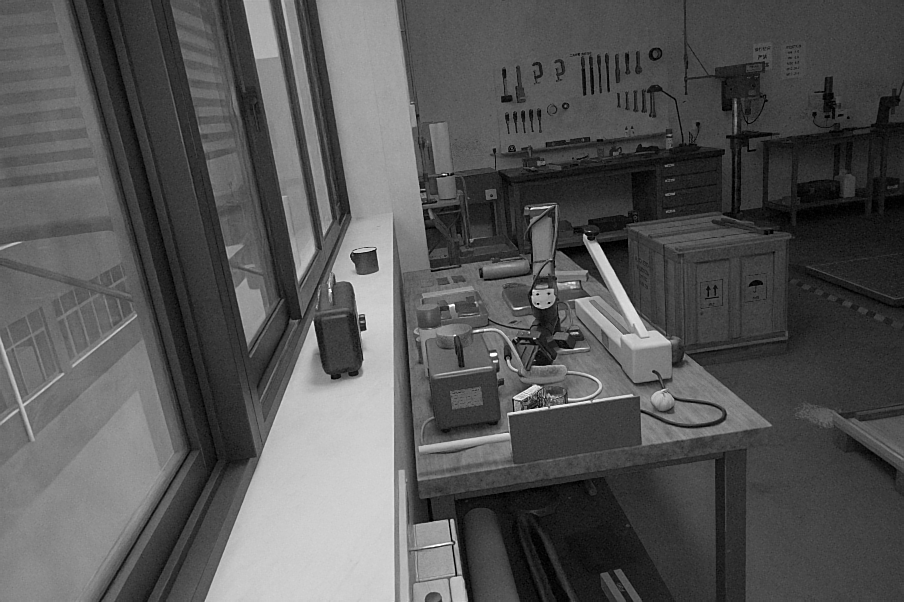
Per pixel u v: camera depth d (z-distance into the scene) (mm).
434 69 6324
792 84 6688
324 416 1226
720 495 1493
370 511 915
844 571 2062
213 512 905
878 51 6678
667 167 6082
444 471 1350
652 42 6427
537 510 2216
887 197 7113
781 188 6978
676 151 6180
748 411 1439
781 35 6544
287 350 1517
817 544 2190
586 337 1980
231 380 1001
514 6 6237
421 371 1877
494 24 6264
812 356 3577
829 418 2940
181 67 935
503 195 6670
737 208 6700
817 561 2116
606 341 1836
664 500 2511
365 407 1242
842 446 2685
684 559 2194
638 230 4023
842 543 2181
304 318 1749
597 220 6477
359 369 1432
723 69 6393
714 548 2228
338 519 906
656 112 6616
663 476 2663
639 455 1361
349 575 793
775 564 2124
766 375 3422
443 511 1411
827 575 2054
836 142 6303
